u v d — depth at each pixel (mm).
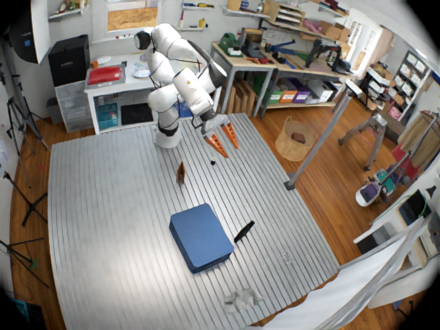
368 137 3662
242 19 2589
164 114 1140
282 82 3342
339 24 2788
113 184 1112
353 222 2332
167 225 1035
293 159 2780
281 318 740
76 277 758
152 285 833
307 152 2961
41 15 1221
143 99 2782
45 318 1078
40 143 2215
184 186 1193
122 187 1112
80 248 852
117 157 1225
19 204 1664
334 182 2698
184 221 944
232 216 1129
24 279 1224
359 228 2286
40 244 1508
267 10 2311
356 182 2786
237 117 1648
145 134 1379
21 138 2131
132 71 2093
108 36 2161
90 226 946
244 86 2991
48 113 2474
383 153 3459
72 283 733
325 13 2789
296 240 1100
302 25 2663
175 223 930
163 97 1048
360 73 4158
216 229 947
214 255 869
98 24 1927
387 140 3835
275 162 1431
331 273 985
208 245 893
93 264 823
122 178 1159
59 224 891
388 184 2601
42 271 1356
